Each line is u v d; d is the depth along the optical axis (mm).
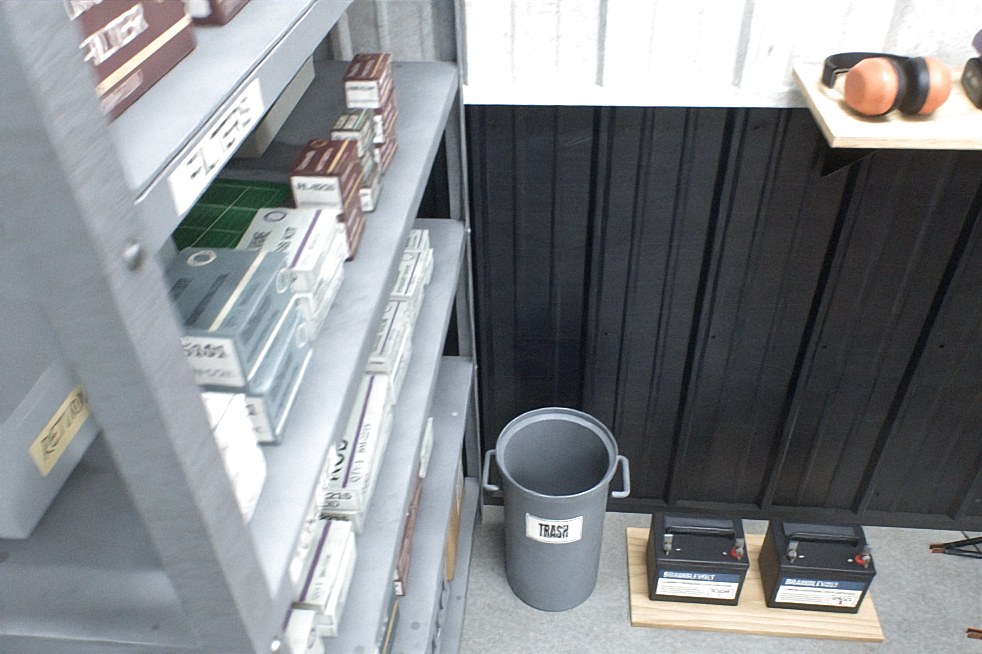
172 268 621
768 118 1360
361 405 979
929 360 1649
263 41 481
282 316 638
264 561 541
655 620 1748
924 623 1745
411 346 1194
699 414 1802
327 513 902
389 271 829
